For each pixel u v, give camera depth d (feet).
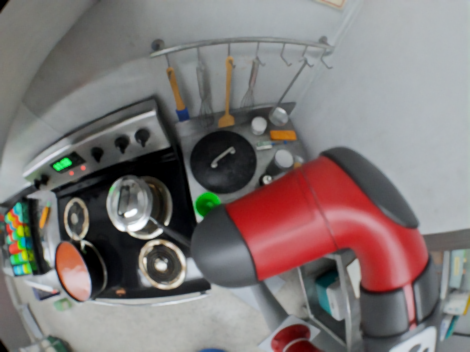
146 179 1.975
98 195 1.829
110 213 1.463
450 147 0.463
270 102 2.106
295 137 2.335
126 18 0.568
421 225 0.770
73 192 1.728
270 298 3.031
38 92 0.533
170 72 0.983
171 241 1.823
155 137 1.577
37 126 0.777
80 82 0.799
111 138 1.327
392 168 1.050
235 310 4.063
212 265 0.412
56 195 1.604
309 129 2.181
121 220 1.438
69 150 1.142
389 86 0.843
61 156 1.128
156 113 1.348
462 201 0.383
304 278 3.824
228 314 4.000
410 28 0.388
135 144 1.544
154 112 1.320
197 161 2.065
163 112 1.675
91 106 1.095
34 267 0.986
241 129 2.323
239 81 1.588
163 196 2.035
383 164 1.144
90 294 1.107
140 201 1.512
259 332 3.868
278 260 0.383
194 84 1.447
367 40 0.817
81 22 0.380
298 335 1.591
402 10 0.340
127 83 1.101
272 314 2.378
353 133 1.429
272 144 2.266
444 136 0.497
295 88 1.907
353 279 1.886
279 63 1.439
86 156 1.340
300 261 0.383
